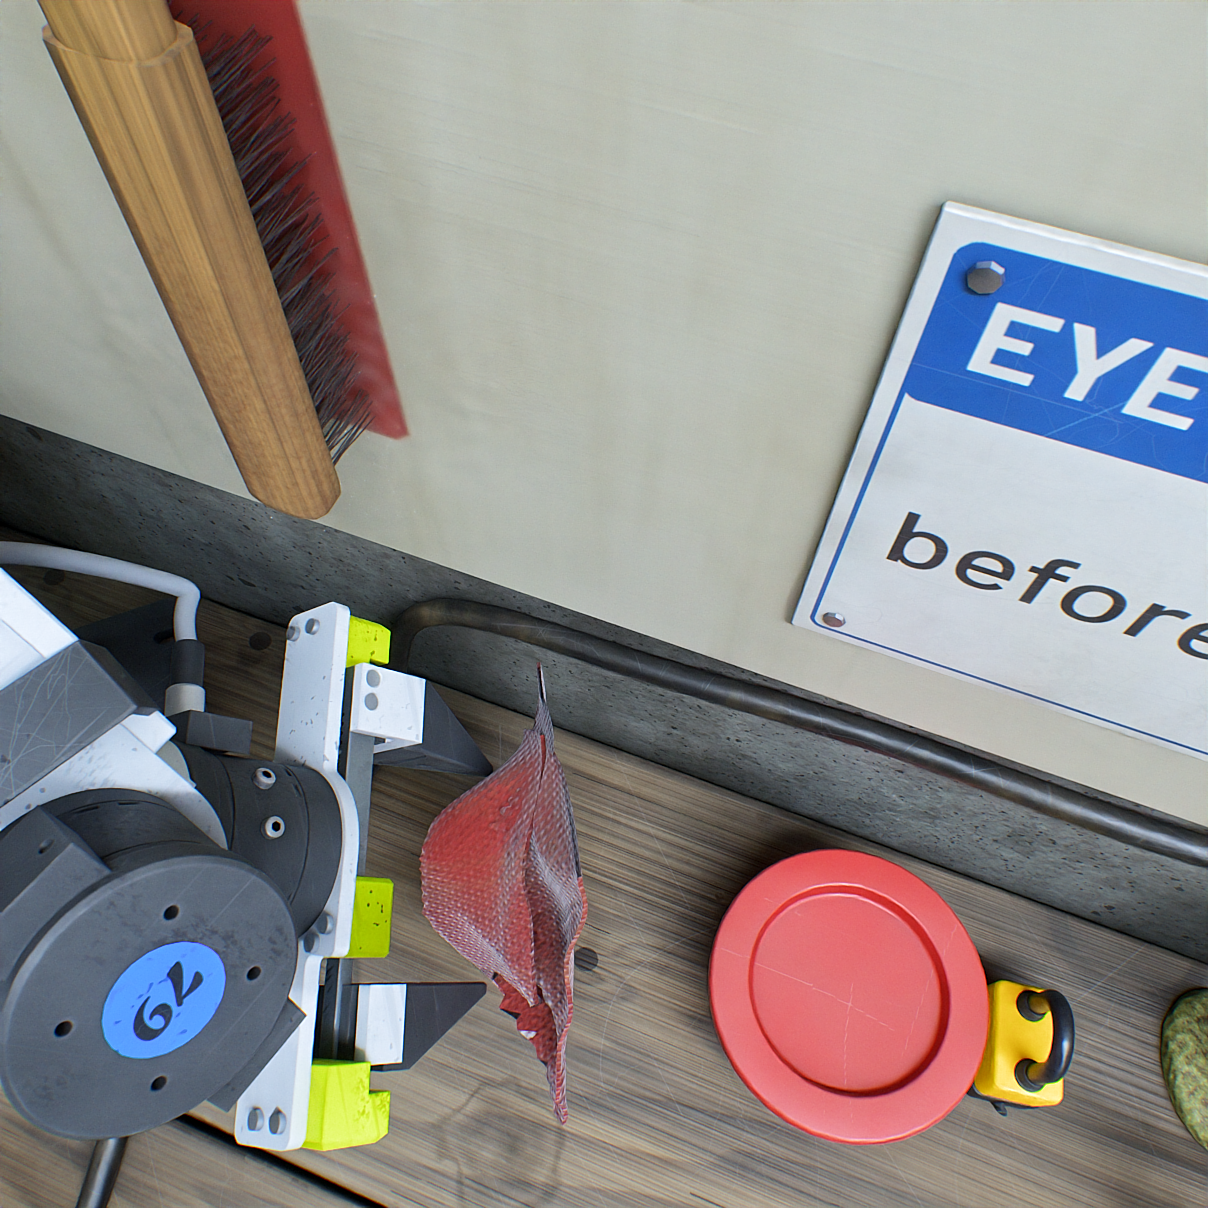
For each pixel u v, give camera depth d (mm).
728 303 221
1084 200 172
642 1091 452
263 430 259
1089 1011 470
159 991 191
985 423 218
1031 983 476
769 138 184
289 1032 219
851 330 215
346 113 216
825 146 182
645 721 495
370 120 215
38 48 234
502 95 198
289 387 249
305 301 258
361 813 321
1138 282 177
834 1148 441
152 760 227
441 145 214
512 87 195
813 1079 393
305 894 288
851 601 295
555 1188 433
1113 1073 457
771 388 239
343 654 329
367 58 202
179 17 210
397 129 215
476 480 323
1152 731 294
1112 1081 455
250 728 299
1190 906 442
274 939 207
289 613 553
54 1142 440
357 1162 437
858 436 237
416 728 341
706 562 314
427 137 213
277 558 493
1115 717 295
